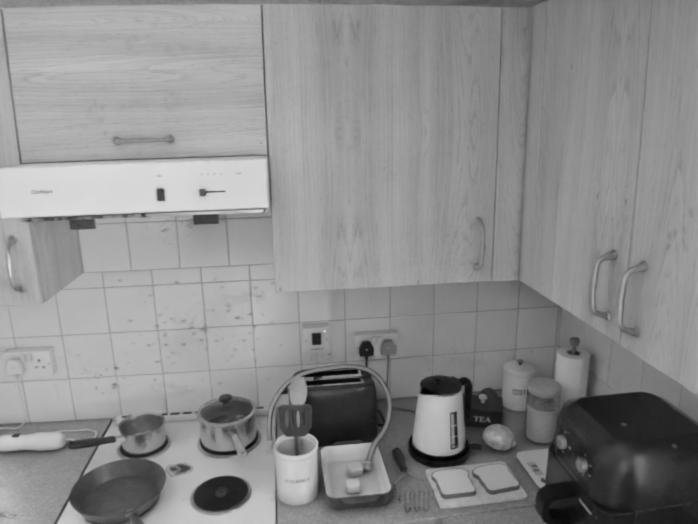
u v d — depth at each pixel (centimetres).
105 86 126.6
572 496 118.7
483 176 143.7
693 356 85.6
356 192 140.4
